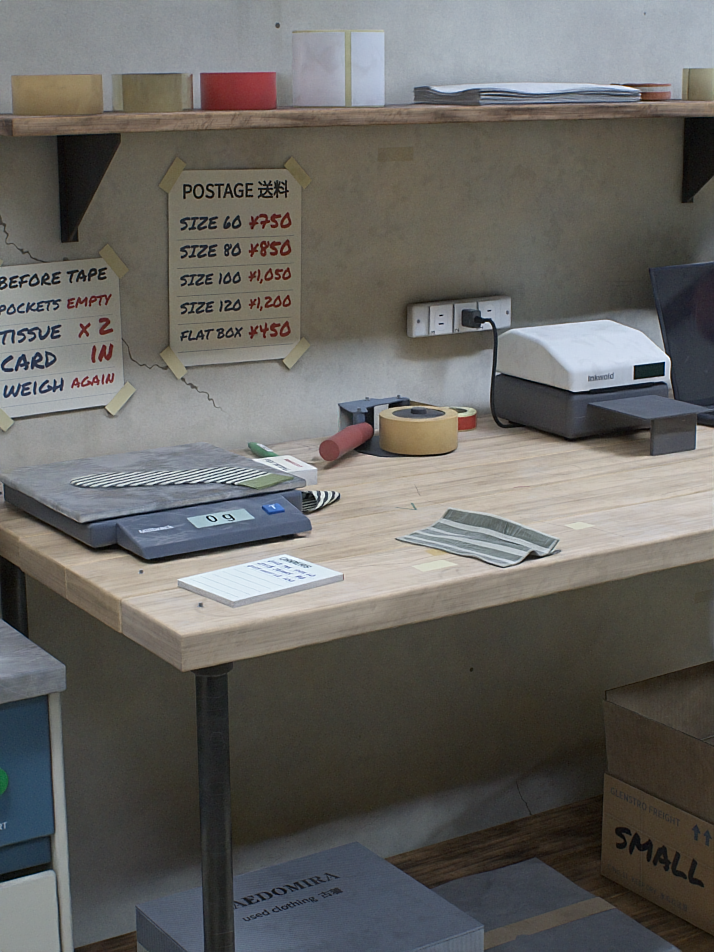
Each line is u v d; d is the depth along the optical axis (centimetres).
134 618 175.3
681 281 267.0
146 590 180.3
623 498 216.9
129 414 236.8
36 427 229.7
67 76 206.0
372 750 271.0
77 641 239.3
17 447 228.8
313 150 244.2
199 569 187.7
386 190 252.1
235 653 170.1
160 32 228.2
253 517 198.6
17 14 217.2
